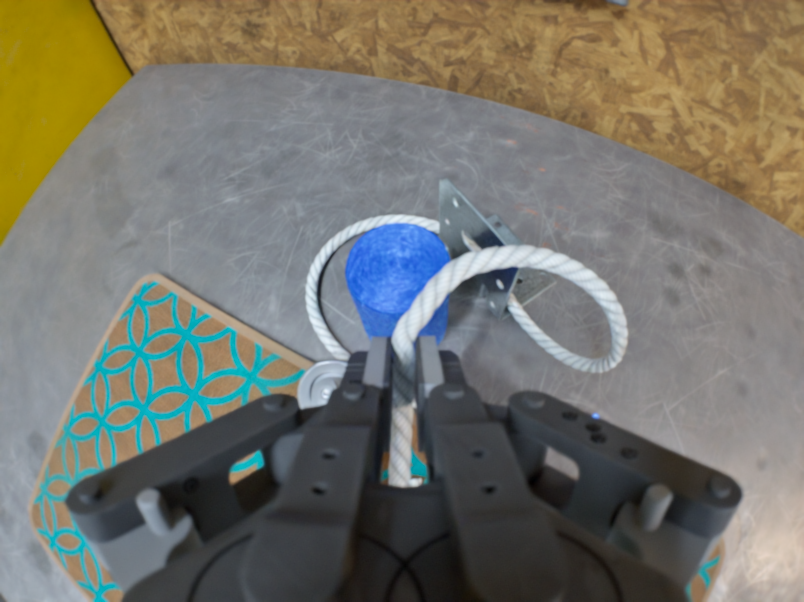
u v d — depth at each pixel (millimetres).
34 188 400
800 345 214
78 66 385
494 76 316
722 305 238
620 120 294
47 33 305
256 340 251
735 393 210
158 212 315
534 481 88
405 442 132
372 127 331
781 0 116
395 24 304
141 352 253
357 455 65
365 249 189
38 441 231
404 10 287
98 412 236
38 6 266
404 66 346
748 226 264
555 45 262
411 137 322
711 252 257
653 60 228
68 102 399
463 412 86
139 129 377
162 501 56
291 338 255
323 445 67
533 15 246
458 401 91
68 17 322
